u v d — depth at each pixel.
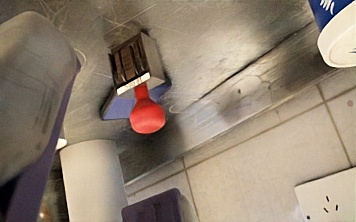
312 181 0.423
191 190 0.620
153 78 0.318
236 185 0.535
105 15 0.298
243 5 0.337
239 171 0.530
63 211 0.739
